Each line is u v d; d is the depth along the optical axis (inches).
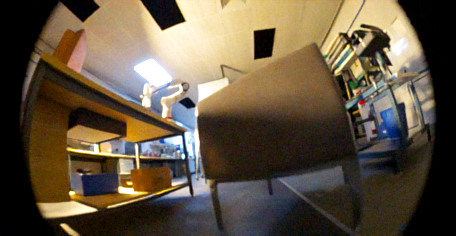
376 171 27.03
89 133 34.31
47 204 19.95
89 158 88.95
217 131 27.14
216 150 26.91
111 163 102.49
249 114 23.18
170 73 149.77
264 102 21.71
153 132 63.69
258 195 49.00
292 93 19.08
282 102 19.91
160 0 66.99
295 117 18.58
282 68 20.32
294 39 125.24
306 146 17.32
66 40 15.93
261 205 37.42
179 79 69.07
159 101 206.69
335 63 45.60
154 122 48.16
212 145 27.66
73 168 70.11
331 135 15.43
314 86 17.21
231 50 134.01
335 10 82.42
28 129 6.74
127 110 35.04
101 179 32.76
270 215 28.85
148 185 40.75
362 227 11.11
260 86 22.41
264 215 29.71
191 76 164.82
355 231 10.98
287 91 19.57
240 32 112.11
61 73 13.97
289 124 19.04
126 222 28.79
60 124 20.92
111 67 110.05
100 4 48.73
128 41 90.70
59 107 20.84
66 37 15.75
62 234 10.04
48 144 16.13
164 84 64.60
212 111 28.55
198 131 30.66
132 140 71.27
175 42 109.18
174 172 228.88
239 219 30.34
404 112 21.72
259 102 22.26
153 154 165.24
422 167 10.28
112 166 101.66
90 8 46.34
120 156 103.43
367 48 15.29
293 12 91.63
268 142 20.78
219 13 89.57
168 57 124.87
